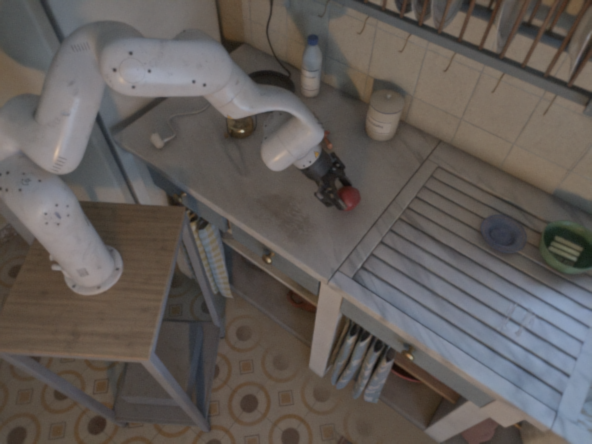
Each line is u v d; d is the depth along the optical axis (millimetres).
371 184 1214
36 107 729
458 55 1103
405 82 1254
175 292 1959
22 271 1002
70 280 981
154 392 1481
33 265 1011
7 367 1762
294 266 1175
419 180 1226
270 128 953
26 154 740
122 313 952
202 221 1455
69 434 1633
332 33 1296
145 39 635
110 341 917
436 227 1148
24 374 1748
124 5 1148
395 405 1660
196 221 1456
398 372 1616
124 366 1644
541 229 1152
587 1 691
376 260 1089
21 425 1646
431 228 1146
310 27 1331
